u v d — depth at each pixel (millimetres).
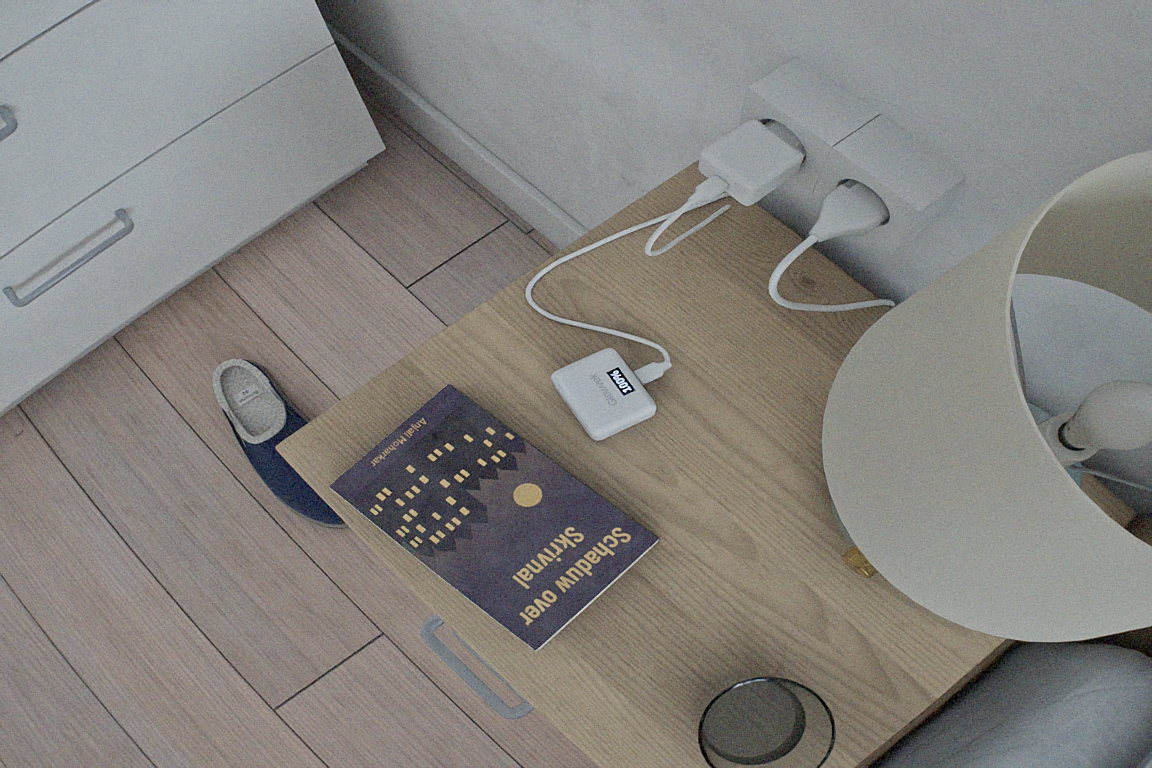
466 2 863
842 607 593
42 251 956
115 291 1105
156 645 1112
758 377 649
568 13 729
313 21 947
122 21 777
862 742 562
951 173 520
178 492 1183
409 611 1125
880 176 520
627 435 637
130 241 1048
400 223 1312
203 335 1260
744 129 554
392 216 1316
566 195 1121
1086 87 395
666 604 597
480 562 582
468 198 1323
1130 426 332
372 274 1285
